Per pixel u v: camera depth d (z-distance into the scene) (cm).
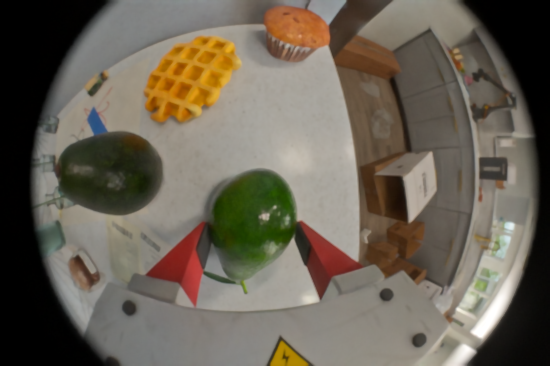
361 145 126.1
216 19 11.1
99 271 9.4
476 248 74.9
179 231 13.8
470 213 67.4
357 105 123.1
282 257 16.9
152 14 5.2
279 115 15.7
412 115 120.6
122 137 6.4
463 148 70.7
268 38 11.9
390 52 103.6
